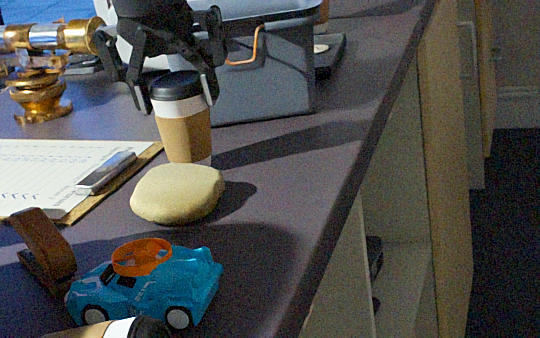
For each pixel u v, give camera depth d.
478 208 2.947
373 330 1.228
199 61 1.025
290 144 1.138
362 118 1.187
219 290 0.839
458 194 2.087
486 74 2.985
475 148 3.021
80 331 0.691
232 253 0.901
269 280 0.844
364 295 1.205
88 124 1.308
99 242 0.961
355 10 1.691
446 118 1.899
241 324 0.783
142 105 1.061
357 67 1.382
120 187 1.086
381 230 1.792
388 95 1.288
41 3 6.834
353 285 1.203
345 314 1.223
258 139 1.168
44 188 1.101
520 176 3.118
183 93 1.041
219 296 0.830
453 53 2.055
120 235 0.970
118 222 0.999
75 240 0.973
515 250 2.679
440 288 1.814
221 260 0.891
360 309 1.215
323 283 1.213
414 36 1.535
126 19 1.013
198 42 1.041
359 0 1.756
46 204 1.057
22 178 1.140
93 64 1.542
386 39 1.496
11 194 1.098
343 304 1.218
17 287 0.896
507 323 2.353
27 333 0.816
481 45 2.893
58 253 0.855
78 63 1.551
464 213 2.206
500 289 2.501
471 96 2.957
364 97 1.258
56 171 1.146
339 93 1.286
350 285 1.204
